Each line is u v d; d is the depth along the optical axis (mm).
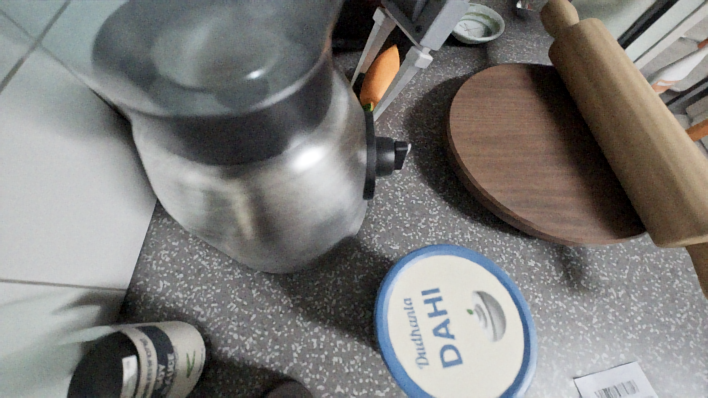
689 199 193
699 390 213
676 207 198
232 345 216
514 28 418
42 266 165
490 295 153
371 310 231
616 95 240
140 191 245
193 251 248
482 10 403
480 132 270
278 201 128
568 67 282
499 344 143
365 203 221
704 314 239
